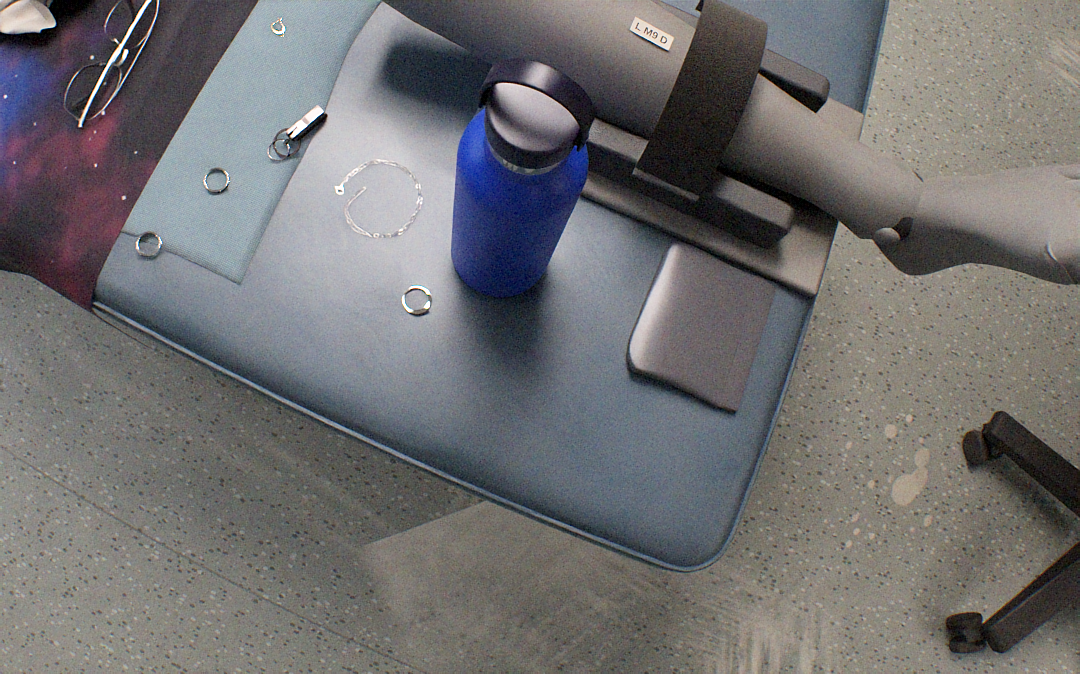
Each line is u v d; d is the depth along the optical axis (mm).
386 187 690
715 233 671
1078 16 1630
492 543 1269
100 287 665
